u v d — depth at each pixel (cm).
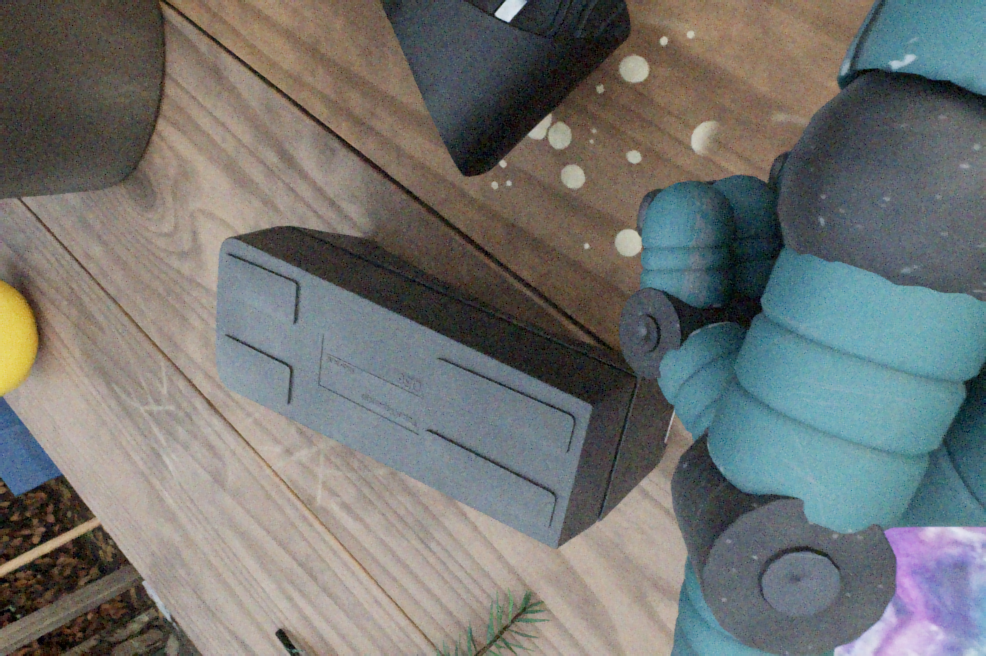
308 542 35.1
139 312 39.3
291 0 27.9
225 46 30.7
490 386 18.2
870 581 5.9
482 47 14.6
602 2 18.5
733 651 6.5
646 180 21.3
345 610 34.6
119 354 41.6
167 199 35.5
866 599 5.9
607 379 18.0
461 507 28.7
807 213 5.5
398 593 32.1
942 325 5.1
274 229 24.3
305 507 34.8
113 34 30.3
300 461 34.1
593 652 26.5
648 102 20.8
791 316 5.8
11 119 28.5
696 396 9.3
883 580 5.9
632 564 24.6
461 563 29.4
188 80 32.5
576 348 19.5
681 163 20.6
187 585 43.0
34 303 46.3
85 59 29.5
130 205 37.5
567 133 22.4
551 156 23.0
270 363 23.3
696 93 20.0
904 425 5.4
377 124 26.8
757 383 6.0
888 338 5.3
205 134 32.7
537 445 17.9
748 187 10.8
